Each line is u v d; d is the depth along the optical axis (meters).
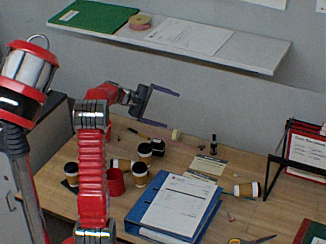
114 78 2.673
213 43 2.105
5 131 1.469
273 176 2.382
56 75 2.854
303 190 2.305
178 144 2.577
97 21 2.277
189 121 2.607
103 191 1.733
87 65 2.707
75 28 2.266
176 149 2.550
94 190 1.726
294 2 2.017
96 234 1.743
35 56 1.424
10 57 1.429
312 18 2.020
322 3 1.960
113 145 2.588
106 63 2.641
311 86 2.190
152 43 2.127
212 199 2.181
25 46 1.403
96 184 1.724
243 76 2.319
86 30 2.244
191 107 2.552
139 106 2.167
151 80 2.571
